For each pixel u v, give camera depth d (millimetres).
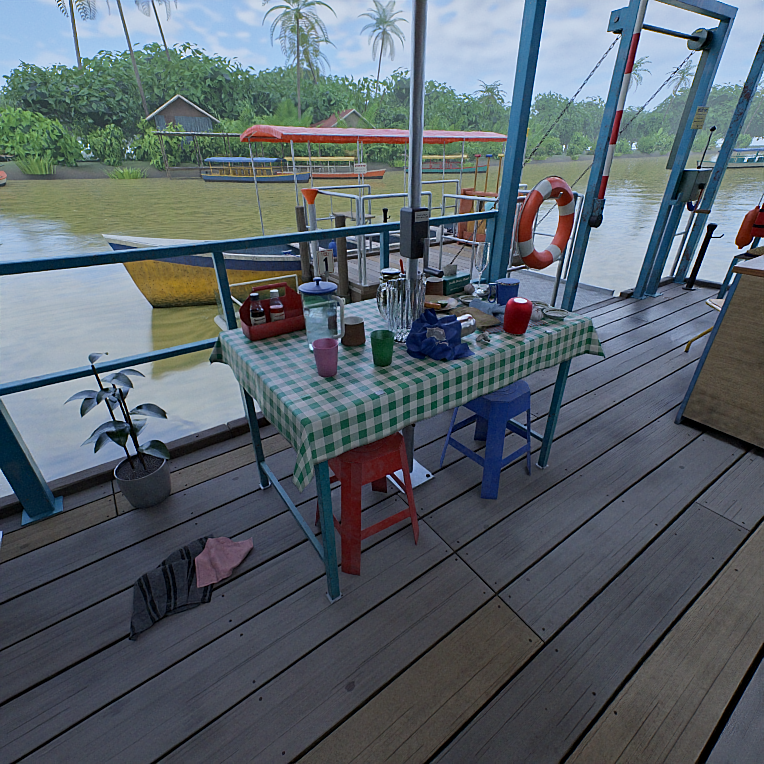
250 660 1214
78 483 1816
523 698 1130
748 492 1800
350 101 47563
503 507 1723
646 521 1658
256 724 1084
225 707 1116
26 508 1667
